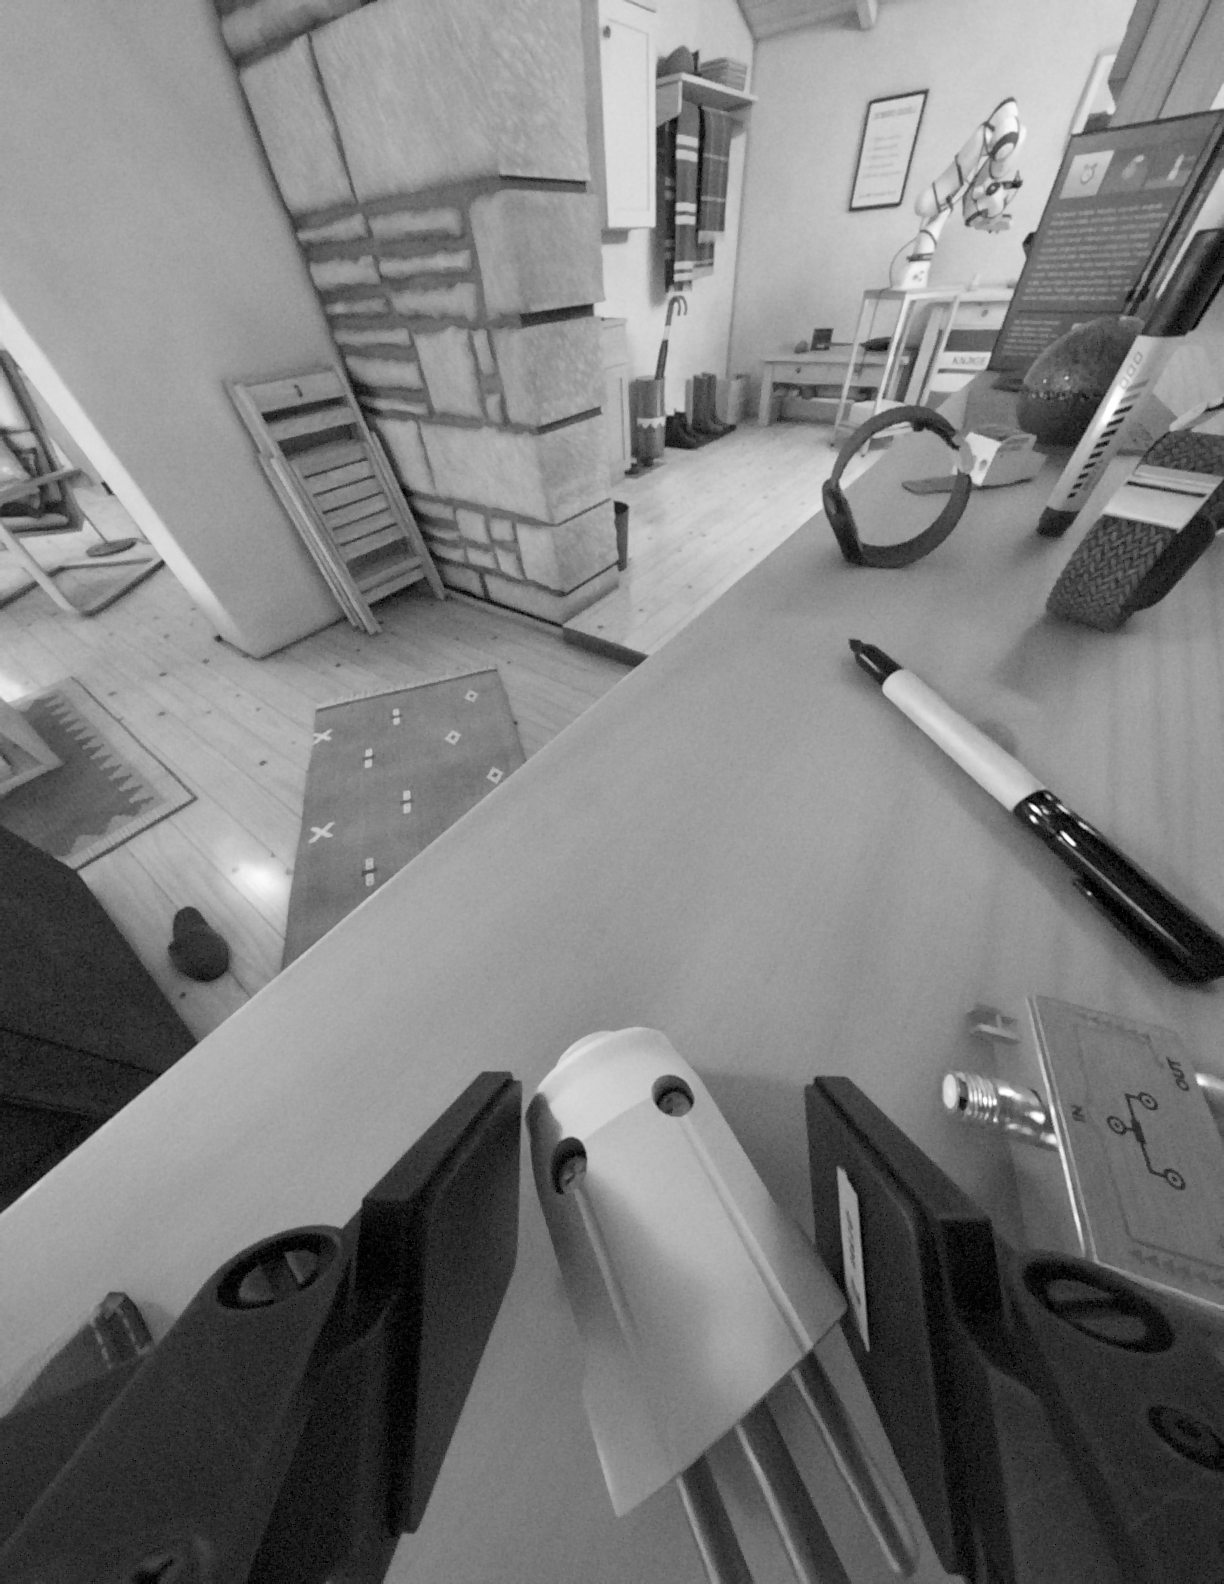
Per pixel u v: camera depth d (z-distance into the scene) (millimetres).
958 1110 92
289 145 1428
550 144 1250
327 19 1191
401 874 148
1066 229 536
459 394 1628
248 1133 104
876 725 182
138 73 1276
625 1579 67
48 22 1154
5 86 1143
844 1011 115
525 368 1443
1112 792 155
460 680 1872
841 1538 68
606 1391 59
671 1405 55
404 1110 106
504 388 1521
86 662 2125
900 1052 108
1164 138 463
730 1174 71
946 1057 107
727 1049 111
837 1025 113
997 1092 92
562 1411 77
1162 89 590
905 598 246
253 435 1727
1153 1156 82
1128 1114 86
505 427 1636
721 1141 75
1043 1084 91
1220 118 412
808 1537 50
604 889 140
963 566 266
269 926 1199
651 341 3417
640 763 175
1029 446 331
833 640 223
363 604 2069
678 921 132
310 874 1291
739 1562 56
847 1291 66
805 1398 65
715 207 3117
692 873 143
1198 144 451
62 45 1179
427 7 1049
